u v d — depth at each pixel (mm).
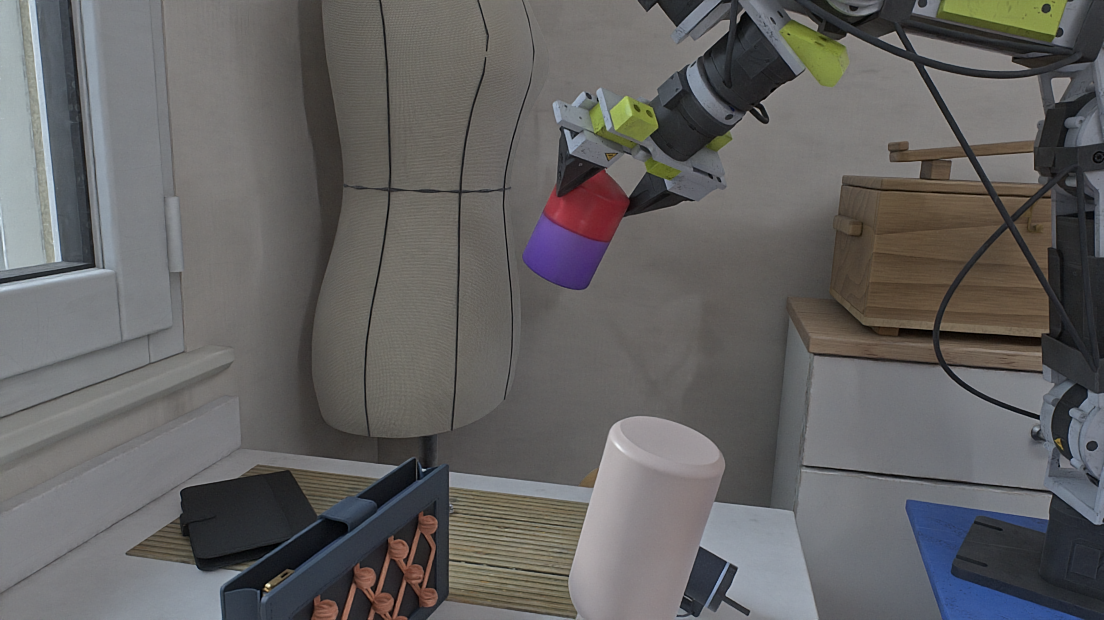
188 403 783
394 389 819
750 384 1136
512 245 978
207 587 578
